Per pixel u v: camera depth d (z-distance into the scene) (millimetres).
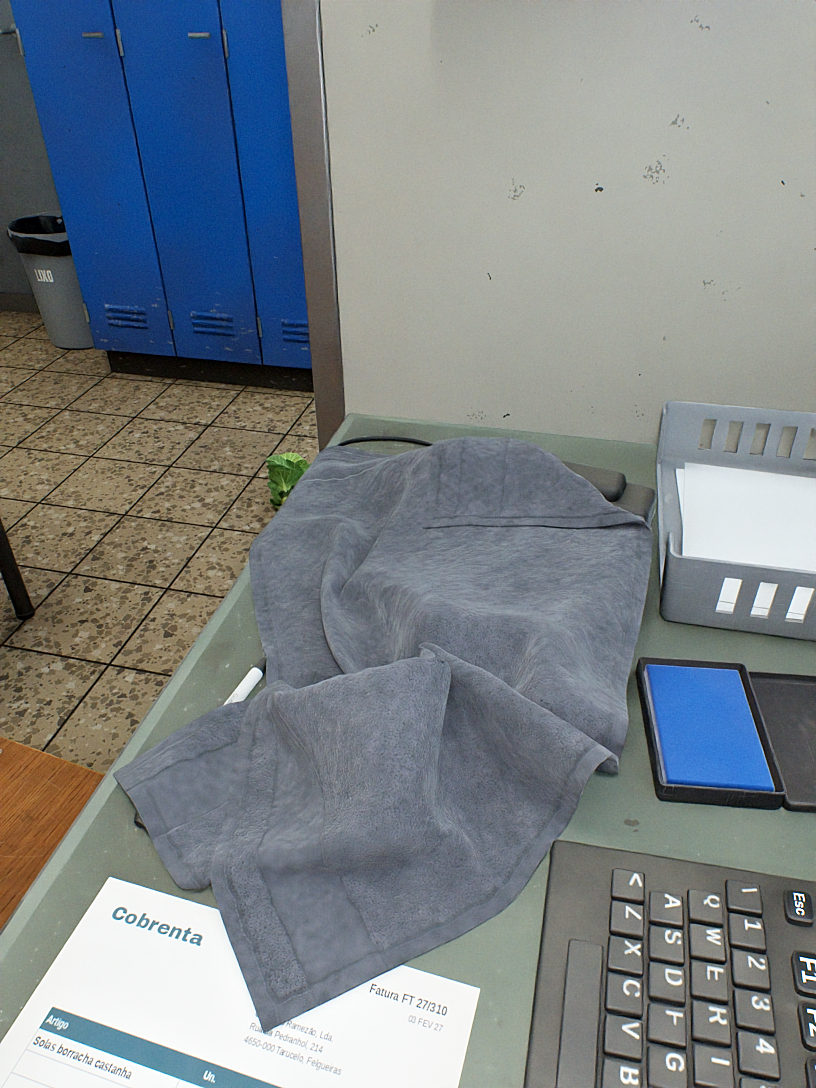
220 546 1992
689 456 807
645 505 654
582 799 495
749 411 770
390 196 906
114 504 2150
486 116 838
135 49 2162
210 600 1826
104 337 2698
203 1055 382
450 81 827
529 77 809
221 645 608
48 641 1723
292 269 2404
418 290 959
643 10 756
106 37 2163
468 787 491
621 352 942
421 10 799
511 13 782
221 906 436
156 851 469
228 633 619
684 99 787
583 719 467
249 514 2104
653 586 659
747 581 582
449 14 795
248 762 514
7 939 428
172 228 2422
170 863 459
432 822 446
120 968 415
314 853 439
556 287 918
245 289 2477
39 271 2811
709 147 805
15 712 1562
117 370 2821
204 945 424
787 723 537
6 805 853
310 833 453
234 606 645
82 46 2190
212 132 2236
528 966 414
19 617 1776
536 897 444
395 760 440
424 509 680
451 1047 383
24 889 776
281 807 482
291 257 2384
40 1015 397
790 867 456
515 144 846
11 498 2180
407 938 423
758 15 737
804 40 739
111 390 2715
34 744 1498
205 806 489
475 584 580
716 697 542
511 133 841
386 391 1045
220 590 1854
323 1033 389
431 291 956
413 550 652
